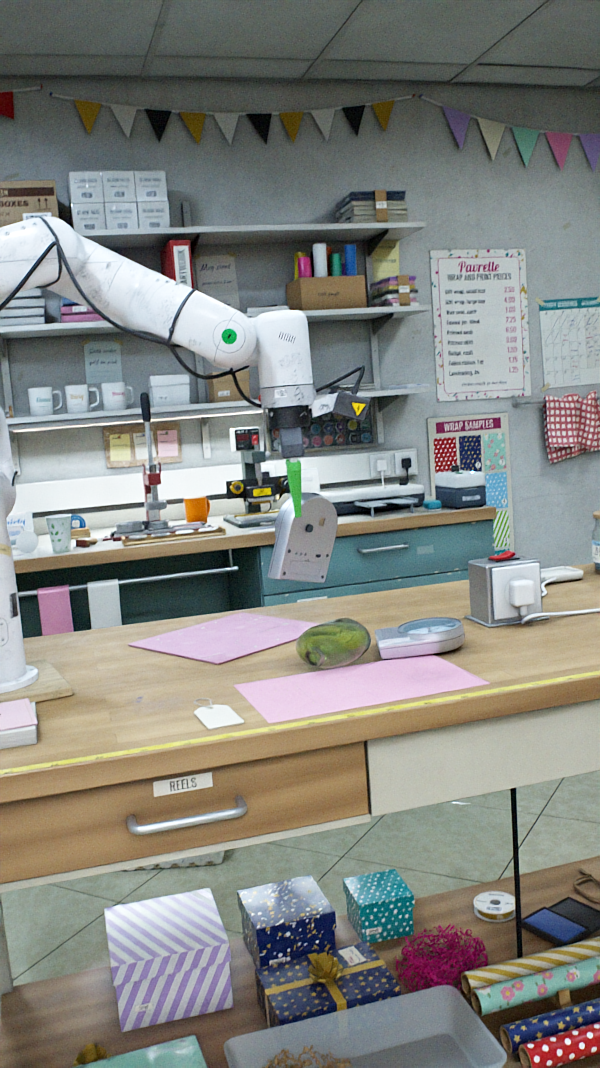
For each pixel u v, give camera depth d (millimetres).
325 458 3596
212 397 3332
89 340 3344
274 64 3276
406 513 3139
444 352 3714
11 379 3288
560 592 1719
